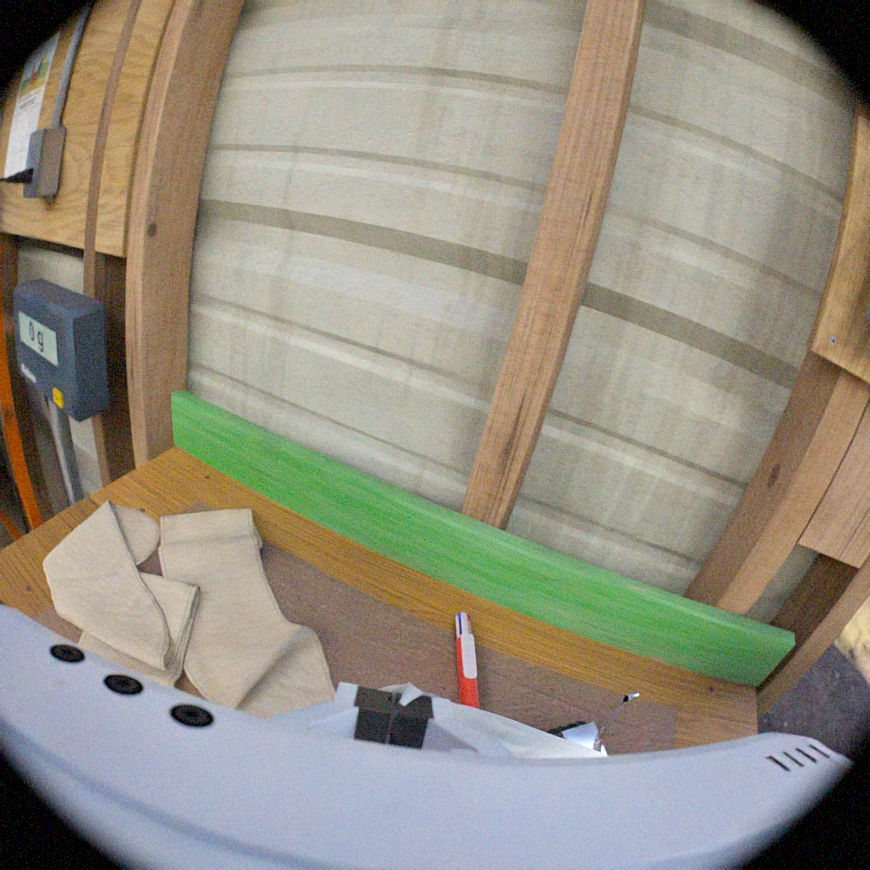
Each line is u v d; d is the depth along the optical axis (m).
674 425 0.432
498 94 0.384
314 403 0.586
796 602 0.402
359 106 0.430
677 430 0.432
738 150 0.318
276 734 0.069
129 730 0.054
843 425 0.280
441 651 0.371
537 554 0.398
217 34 0.413
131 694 0.064
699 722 0.322
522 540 0.412
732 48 0.280
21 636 0.063
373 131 0.437
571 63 0.343
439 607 0.418
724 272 0.367
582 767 0.071
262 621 0.354
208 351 0.628
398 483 0.580
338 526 0.470
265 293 0.557
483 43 0.362
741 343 0.380
